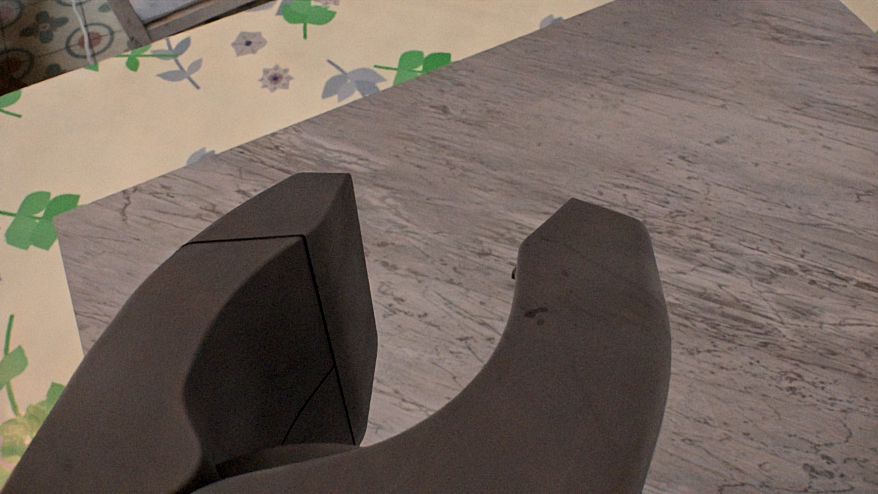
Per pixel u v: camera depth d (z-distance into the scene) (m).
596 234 0.125
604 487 0.079
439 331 0.405
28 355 0.407
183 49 0.525
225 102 0.497
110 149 0.480
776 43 0.506
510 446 0.084
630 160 0.460
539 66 0.503
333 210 0.135
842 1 0.526
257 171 0.465
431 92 0.494
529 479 0.080
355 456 0.083
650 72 0.496
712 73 0.494
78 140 0.485
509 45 0.514
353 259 0.155
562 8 0.532
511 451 0.083
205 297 0.107
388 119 0.483
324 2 0.544
